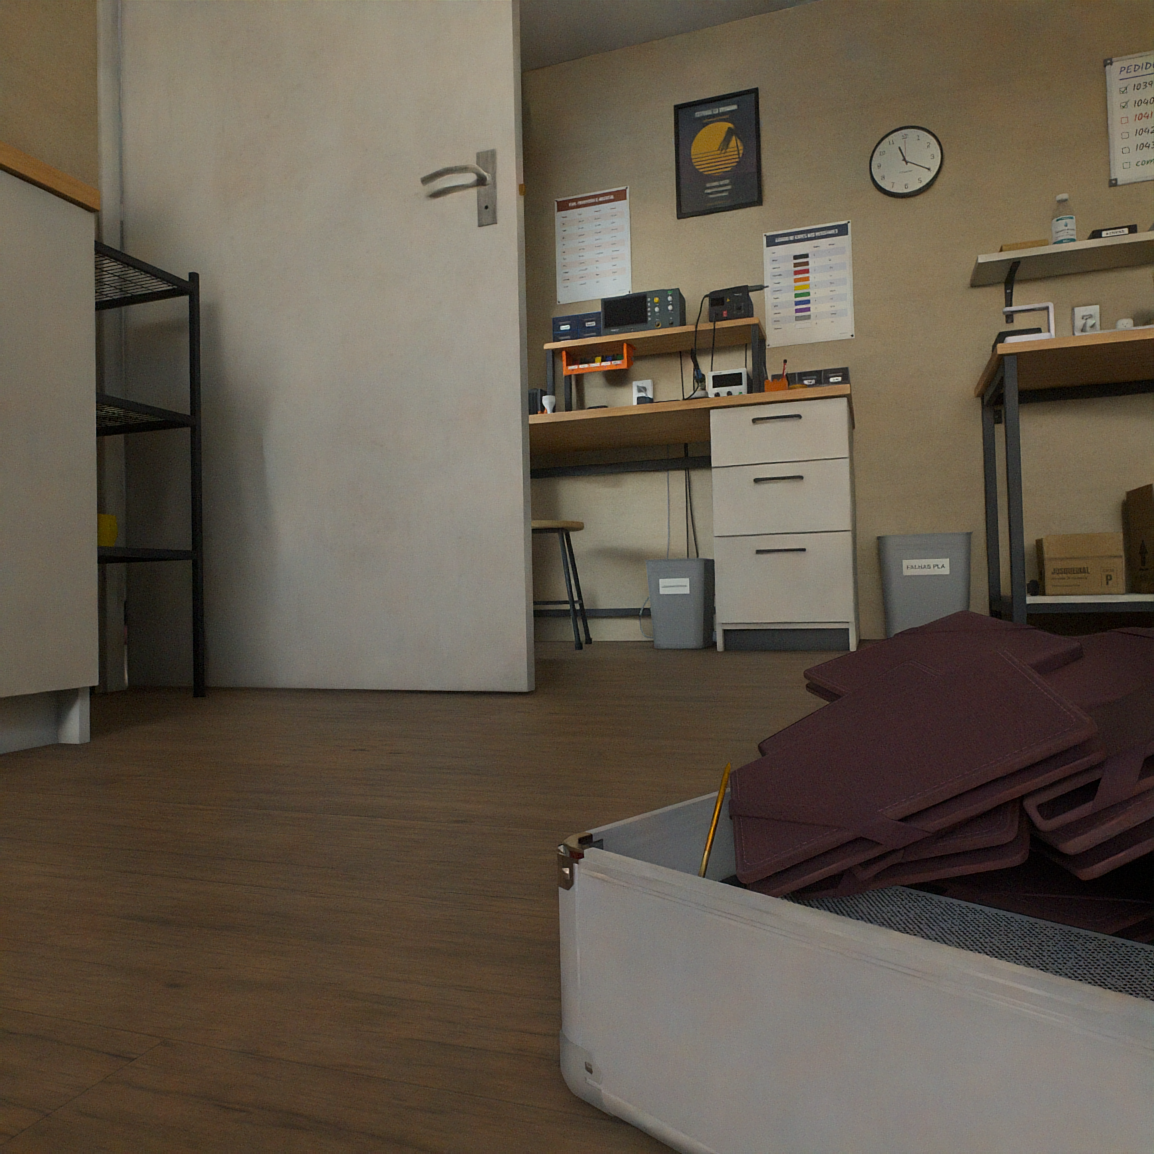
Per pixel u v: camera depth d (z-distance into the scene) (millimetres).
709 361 3324
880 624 3103
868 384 3131
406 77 1761
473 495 1695
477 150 1705
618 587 3428
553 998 418
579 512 3488
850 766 364
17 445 1120
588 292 3486
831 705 468
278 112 1865
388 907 546
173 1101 340
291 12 1858
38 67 1816
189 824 761
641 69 3434
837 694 558
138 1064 368
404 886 585
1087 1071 203
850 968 247
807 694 1568
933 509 3051
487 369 1690
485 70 1703
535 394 3316
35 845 707
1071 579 2602
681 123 3368
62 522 1179
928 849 332
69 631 1183
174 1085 351
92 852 683
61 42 1870
